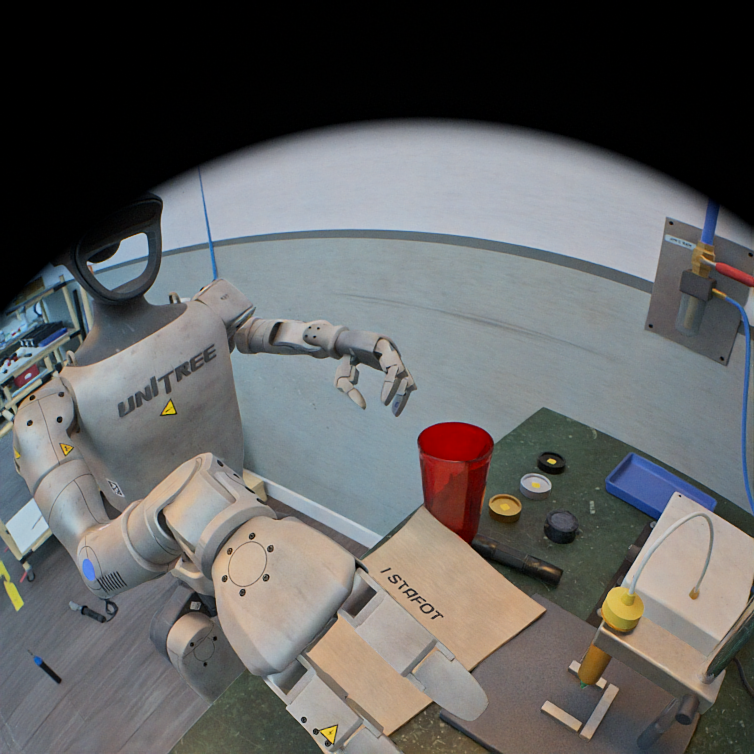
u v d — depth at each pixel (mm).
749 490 645
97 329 338
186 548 286
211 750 510
